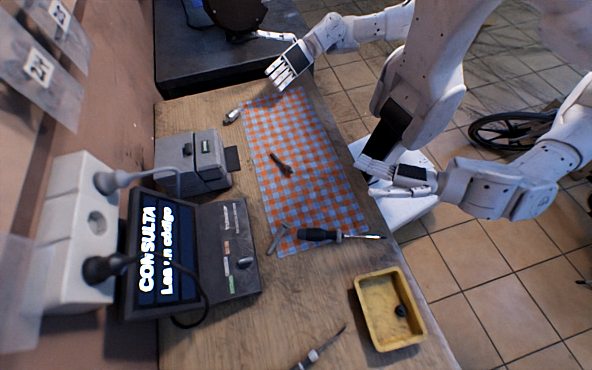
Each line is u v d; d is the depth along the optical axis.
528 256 1.374
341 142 0.695
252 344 0.467
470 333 1.208
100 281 0.314
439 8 0.471
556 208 1.506
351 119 1.917
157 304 0.376
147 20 0.994
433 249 1.411
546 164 0.460
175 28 1.011
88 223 0.356
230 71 0.900
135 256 0.323
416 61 0.588
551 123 1.284
